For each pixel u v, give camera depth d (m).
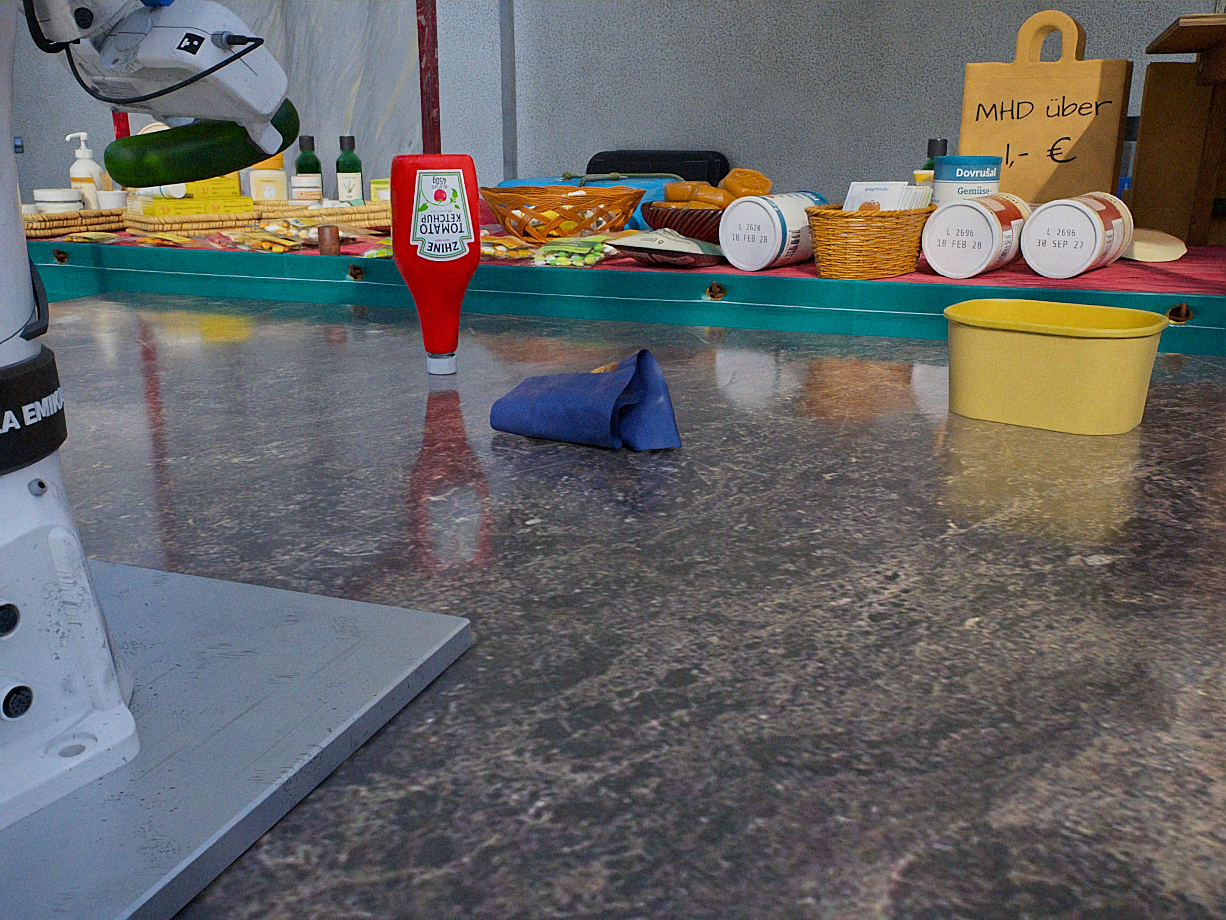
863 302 1.425
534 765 0.443
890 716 0.479
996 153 1.827
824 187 3.919
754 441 0.891
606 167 4.010
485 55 4.224
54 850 0.367
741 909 0.362
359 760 0.447
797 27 3.815
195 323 1.413
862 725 0.472
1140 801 0.421
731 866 0.383
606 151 4.028
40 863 0.361
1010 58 3.617
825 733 0.466
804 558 0.652
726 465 0.829
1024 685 0.506
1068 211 1.452
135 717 0.448
